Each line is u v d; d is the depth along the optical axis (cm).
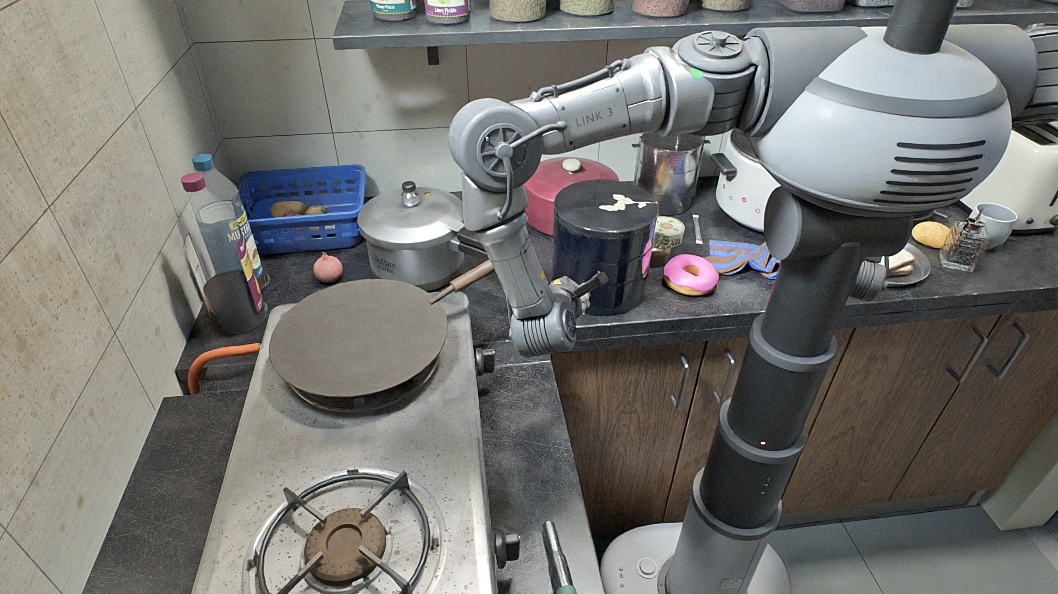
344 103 136.1
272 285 122.8
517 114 60.7
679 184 138.9
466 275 98.2
